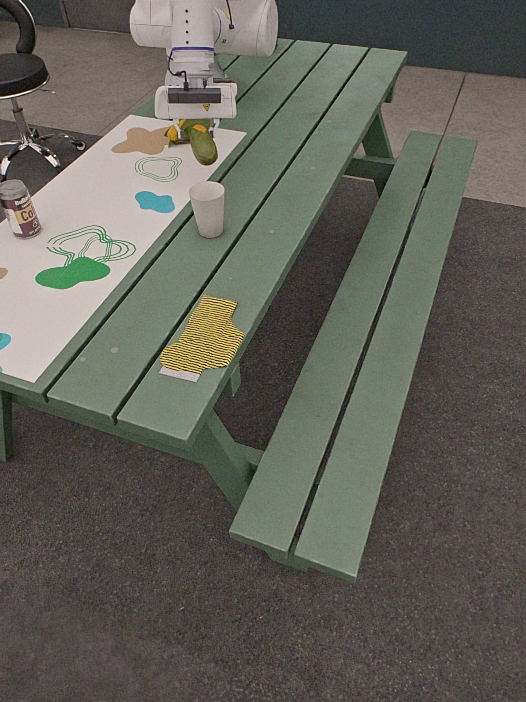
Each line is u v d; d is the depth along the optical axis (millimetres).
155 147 1645
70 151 3153
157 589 1497
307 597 1471
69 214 1421
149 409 997
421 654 1371
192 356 1074
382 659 1367
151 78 3812
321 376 1416
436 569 1510
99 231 1367
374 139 2179
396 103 3434
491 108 3348
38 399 1051
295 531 1146
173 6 1313
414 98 3473
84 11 4411
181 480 1717
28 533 1616
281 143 1642
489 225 2555
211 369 1056
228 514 1637
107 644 1409
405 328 1521
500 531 1576
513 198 2696
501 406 1868
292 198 1442
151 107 1834
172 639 1412
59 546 1587
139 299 1197
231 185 1494
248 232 1348
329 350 1475
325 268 2384
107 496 1689
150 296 1202
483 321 2140
